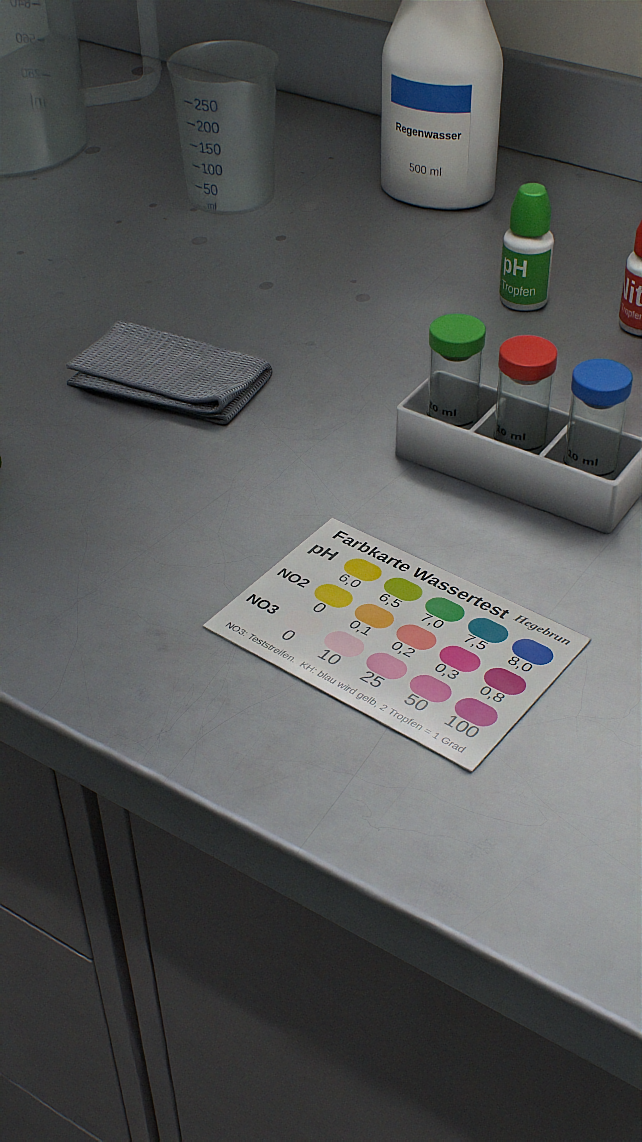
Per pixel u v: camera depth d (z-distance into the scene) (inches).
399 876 22.16
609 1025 20.31
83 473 30.13
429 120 37.13
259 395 32.22
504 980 21.18
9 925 36.13
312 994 28.99
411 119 37.34
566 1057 24.97
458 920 21.53
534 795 23.33
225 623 26.47
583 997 20.51
